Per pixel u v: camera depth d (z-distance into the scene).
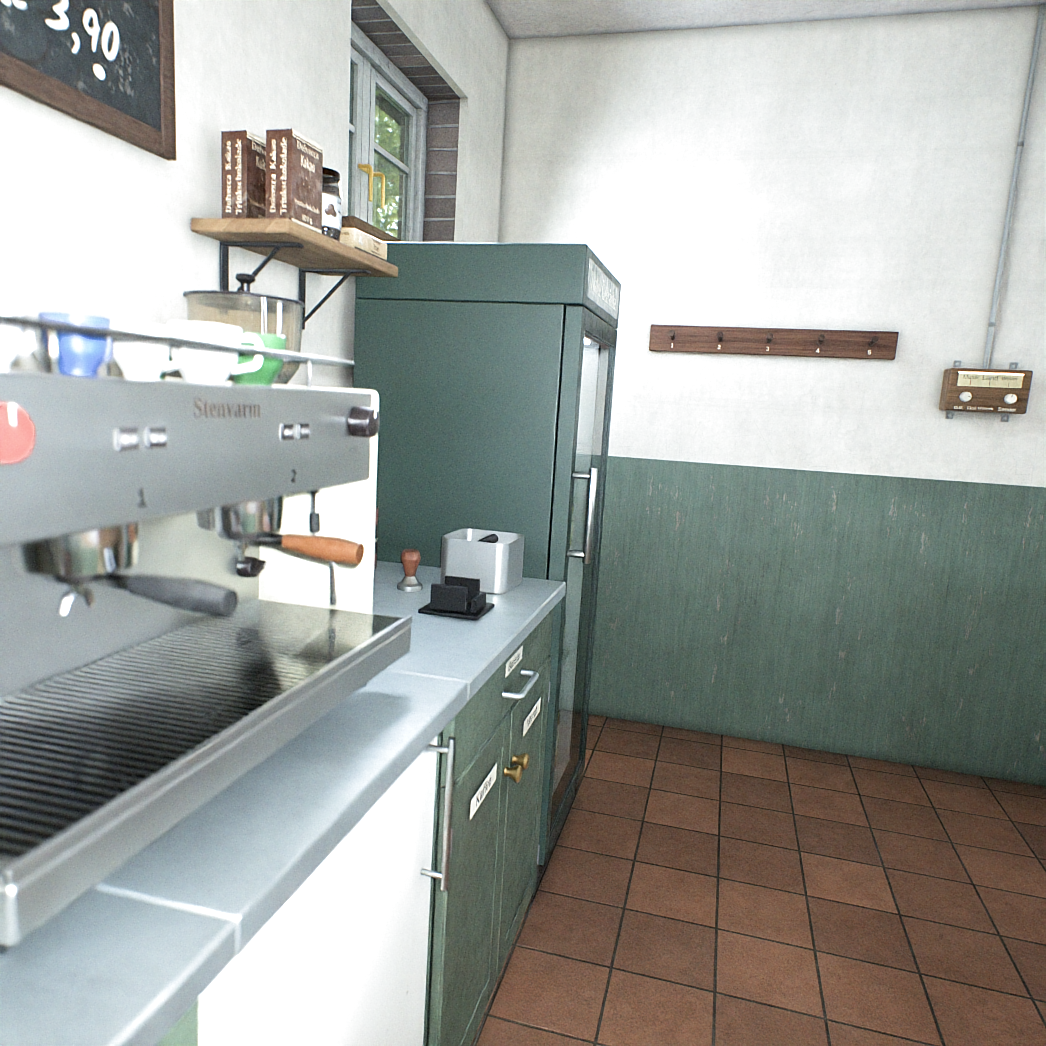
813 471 3.142
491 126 3.108
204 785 0.730
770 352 3.104
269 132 1.467
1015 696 3.069
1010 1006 1.910
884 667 3.175
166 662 0.943
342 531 1.207
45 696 0.826
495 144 3.176
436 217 2.924
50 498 0.627
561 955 1.980
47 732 0.741
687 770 3.026
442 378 2.053
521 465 2.031
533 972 1.917
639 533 3.351
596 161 3.194
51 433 0.622
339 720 1.063
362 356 2.101
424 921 1.273
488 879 1.585
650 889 2.270
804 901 2.260
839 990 1.922
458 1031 1.474
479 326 2.010
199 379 0.960
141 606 1.003
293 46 1.767
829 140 2.974
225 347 0.847
